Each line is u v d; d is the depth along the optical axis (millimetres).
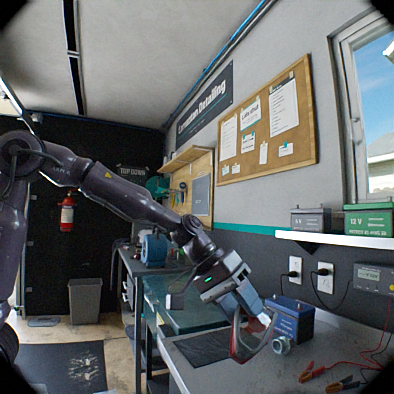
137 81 2042
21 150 276
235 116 1491
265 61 1246
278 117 1111
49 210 2586
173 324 794
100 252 2790
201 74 1922
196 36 1479
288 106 1050
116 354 1862
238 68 1518
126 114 2749
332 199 826
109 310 2764
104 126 2939
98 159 2876
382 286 590
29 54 1573
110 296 2788
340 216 769
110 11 1251
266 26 1244
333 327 740
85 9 1217
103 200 358
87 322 2385
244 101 1396
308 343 646
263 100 1231
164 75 1947
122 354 1871
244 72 1446
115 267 2849
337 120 822
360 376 448
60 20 1278
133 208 361
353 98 795
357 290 701
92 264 2737
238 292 361
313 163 899
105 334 2195
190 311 893
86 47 1565
